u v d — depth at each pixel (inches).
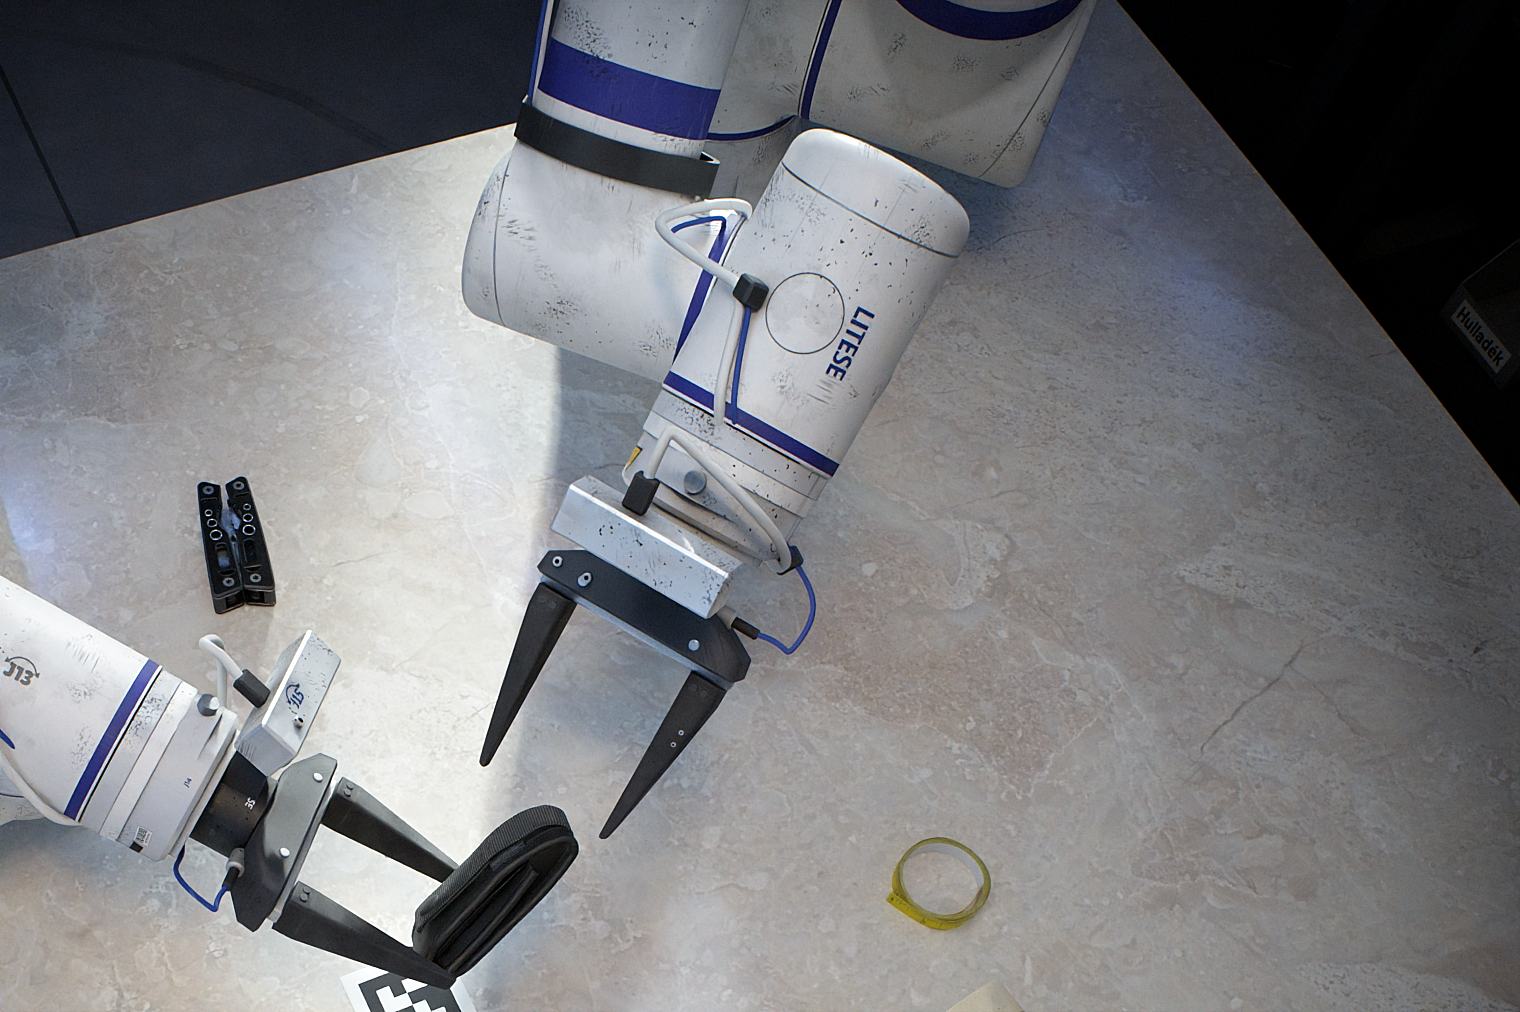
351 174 55.28
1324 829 47.55
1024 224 55.91
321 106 102.26
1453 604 50.82
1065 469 51.98
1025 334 54.02
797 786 47.25
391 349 52.50
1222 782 47.97
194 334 52.40
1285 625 50.17
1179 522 51.43
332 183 55.09
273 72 103.23
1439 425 53.56
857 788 47.32
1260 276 55.62
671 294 35.89
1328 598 50.64
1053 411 52.85
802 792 47.19
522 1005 44.42
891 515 50.96
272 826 36.18
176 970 44.36
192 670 47.80
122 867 45.41
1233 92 95.73
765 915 45.71
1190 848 47.10
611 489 31.85
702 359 32.26
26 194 98.52
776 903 45.86
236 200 54.63
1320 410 53.49
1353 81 84.57
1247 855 47.10
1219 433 52.88
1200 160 57.61
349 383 51.92
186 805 35.19
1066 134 57.71
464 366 52.37
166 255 53.60
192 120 101.36
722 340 31.93
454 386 52.05
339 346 52.46
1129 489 51.82
